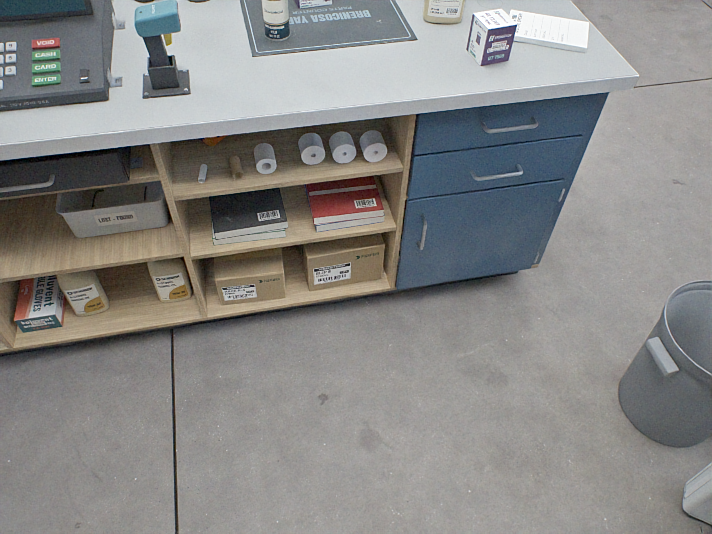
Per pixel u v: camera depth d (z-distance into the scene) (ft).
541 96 4.864
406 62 4.947
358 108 4.562
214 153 5.444
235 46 5.038
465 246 6.364
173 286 6.317
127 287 6.651
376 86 4.712
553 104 5.110
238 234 5.706
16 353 6.505
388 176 6.001
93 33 4.608
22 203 5.977
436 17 5.309
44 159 4.460
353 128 5.734
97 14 4.779
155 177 4.880
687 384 5.247
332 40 5.122
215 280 6.177
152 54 4.388
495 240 6.397
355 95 4.626
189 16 5.341
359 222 5.956
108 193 6.083
